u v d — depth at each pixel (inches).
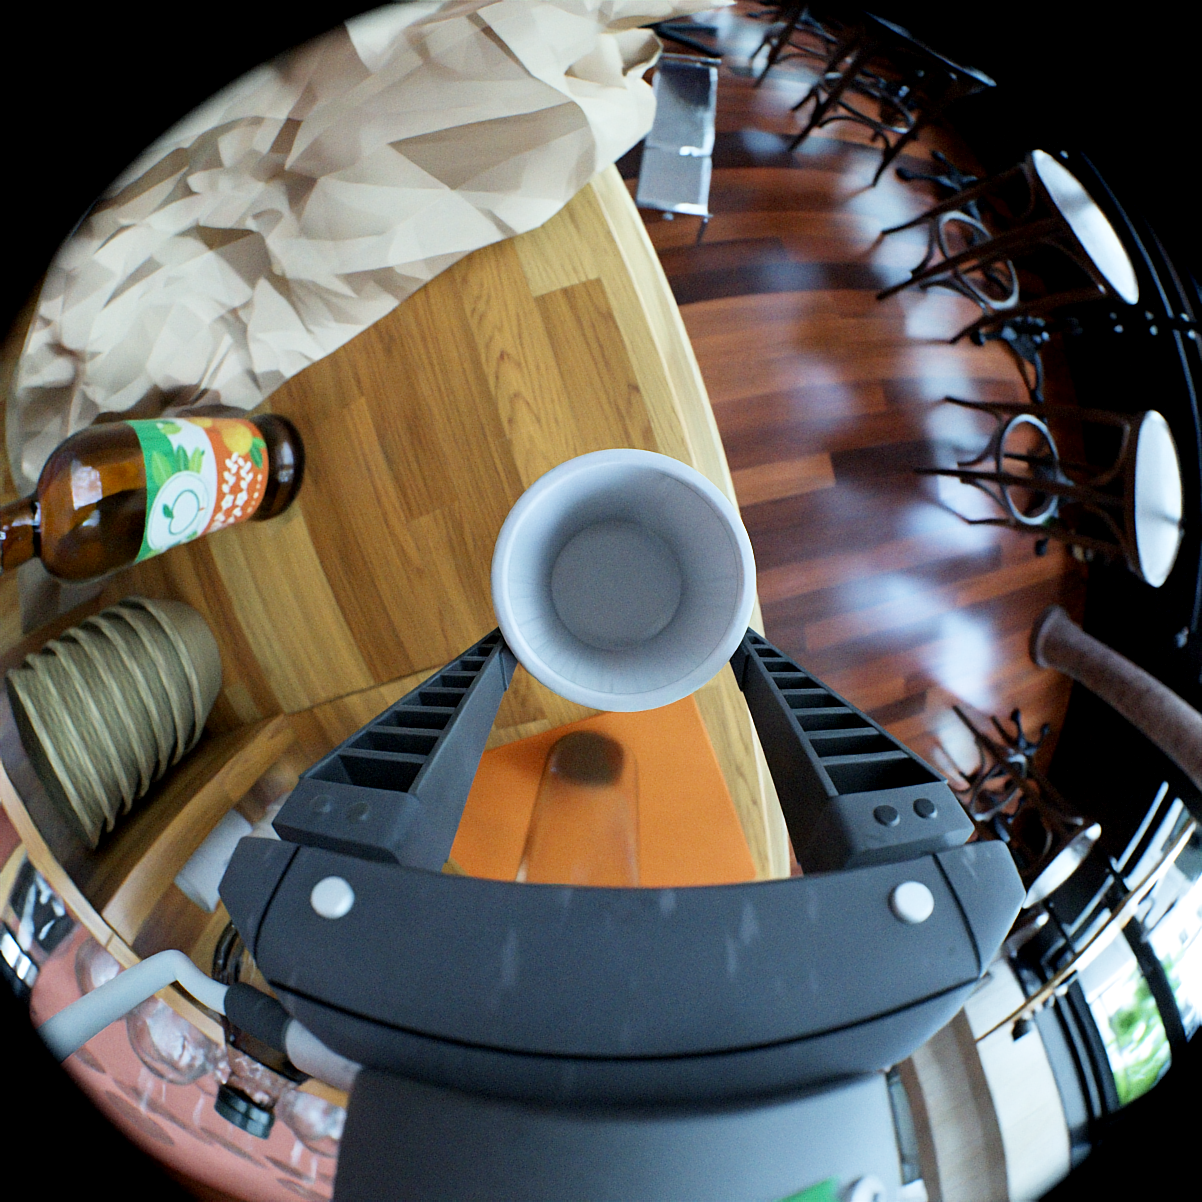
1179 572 20.14
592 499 5.81
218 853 13.49
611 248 7.15
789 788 3.25
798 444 42.81
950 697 55.53
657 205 25.02
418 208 4.55
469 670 4.50
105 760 5.75
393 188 3.71
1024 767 45.21
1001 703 55.84
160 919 10.16
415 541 10.32
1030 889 30.36
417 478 9.64
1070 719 54.92
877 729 3.17
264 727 11.83
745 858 14.58
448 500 9.88
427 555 10.47
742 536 4.42
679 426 9.06
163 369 4.53
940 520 44.82
